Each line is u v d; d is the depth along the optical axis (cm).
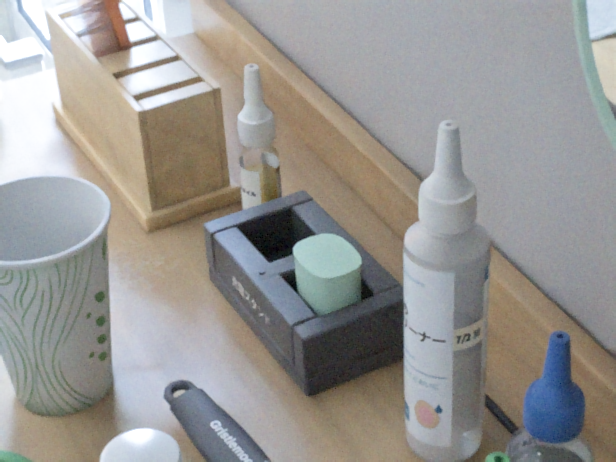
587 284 67.0
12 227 69.5
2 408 70.4
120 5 91.2
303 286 70.4
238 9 101.2
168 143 81.1
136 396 70.8
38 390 68.5
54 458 67.2
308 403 69.7
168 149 81.3
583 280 67.3
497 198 72.9
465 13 70.0
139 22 88.8
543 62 64.6
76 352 67.3
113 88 81.8
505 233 73.3
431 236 77.1
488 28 68.3
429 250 77.9
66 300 64.9
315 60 90.5
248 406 69.7
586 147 63.4
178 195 83.4
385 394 70.0
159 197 82.7
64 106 94.7
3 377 72.5
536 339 69.2
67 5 91.6
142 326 75.6
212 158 83.3
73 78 89.8
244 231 76.7
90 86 86.5
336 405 69.5
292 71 91.5
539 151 67.4
